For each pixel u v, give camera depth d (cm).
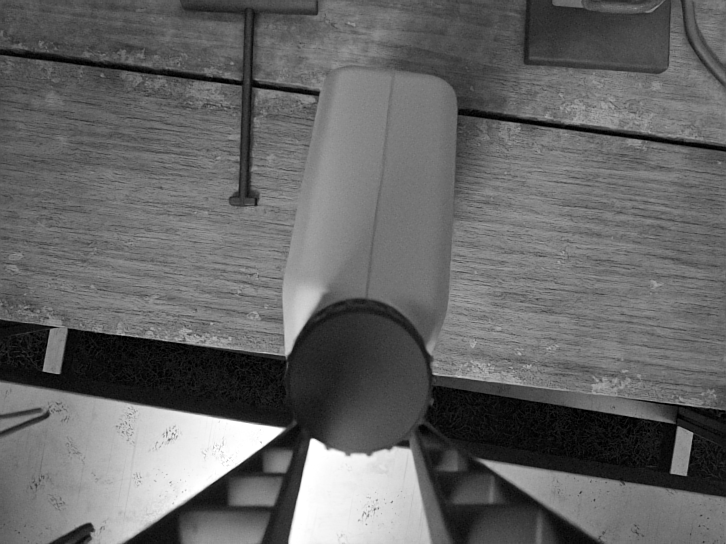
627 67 37.9
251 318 37.9
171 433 41.6
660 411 90.5
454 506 9.2
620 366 38.3
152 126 38.1
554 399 90.2
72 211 37.8
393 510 41.8
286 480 10.4
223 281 37.9
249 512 9.1
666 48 37.8
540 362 38.2
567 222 38.5
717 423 80.8
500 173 38.5
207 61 38.2
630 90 38.9
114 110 38.0
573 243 38.5
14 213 37.7
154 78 38.1
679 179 38.8
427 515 10.8
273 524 8.6
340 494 41.7
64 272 37.7
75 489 41.3
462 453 11.9
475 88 38.6
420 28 38.6
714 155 38.9
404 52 38.6
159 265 37.8
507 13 38.8
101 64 39.1
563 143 38.7
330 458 41.8
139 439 41.5
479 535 9.2
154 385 102.5
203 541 9.1
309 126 38.3
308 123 38.3
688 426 87.3
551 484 42.1
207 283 37.9
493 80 38.7
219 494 10.4
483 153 38.5
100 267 37.7
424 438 14.2
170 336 37.7
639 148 38.8
